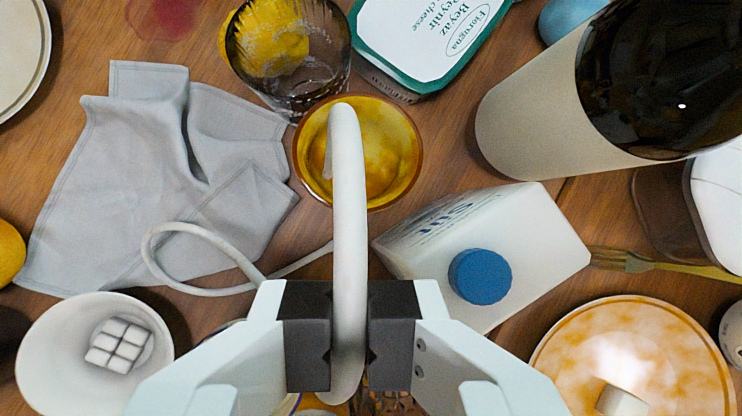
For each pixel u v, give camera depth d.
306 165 0.325
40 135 0.396
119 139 0.402
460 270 0.234
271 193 0.402
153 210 0.398
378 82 0.409
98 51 0.403
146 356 0.398
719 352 0.451
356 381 0.098
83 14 0.402
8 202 0.392
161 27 0.410
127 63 0.405
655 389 0.459
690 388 0.459
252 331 0.077
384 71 0.359
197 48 0.413
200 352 0.071
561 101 0.257
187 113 0.410
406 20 0.362
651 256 0.465
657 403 0.459
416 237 0.301
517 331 0.446
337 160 0.094
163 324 0.362
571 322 0.436
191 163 0.408
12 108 0.377
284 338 0.082
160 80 0.406
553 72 0.264
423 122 0.438
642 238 0.464
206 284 0.411
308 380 0.086
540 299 0.450
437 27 0.365
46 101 0.397
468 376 0.072
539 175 0.358
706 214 0.363
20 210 0.393
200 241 0.403
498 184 0.446
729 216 0.357
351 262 0.087
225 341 0.074
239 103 0.416
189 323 0.409
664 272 0.467
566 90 0.250
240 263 0.268
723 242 0.361
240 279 0.415
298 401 0.302
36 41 0.382
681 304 0.469
